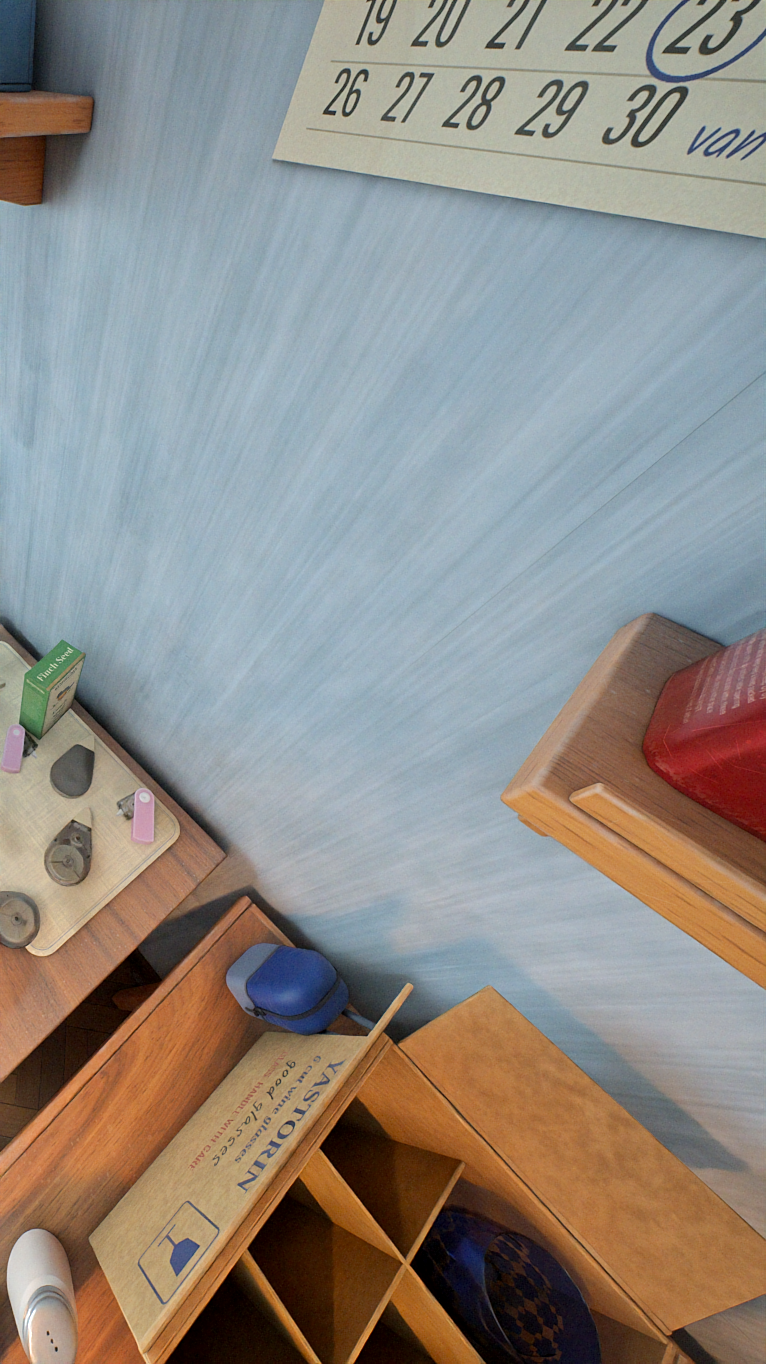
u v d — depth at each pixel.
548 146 0.207
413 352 0.276
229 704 0.527
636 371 0.219
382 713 0.391
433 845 0.410
